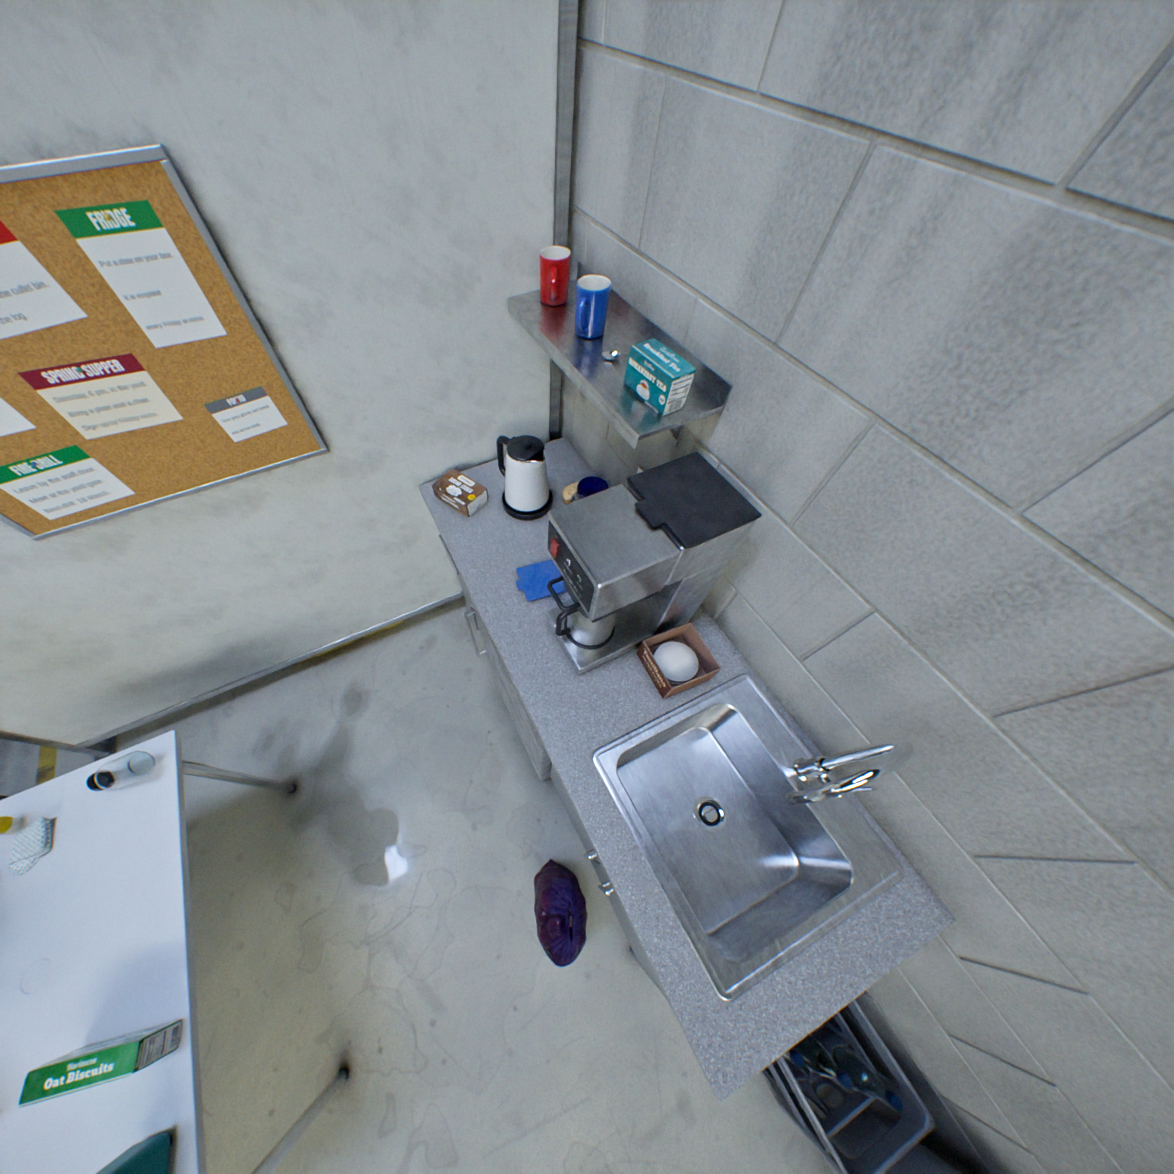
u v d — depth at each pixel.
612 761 0.968
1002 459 0.495
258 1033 1.424
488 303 1.091
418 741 1.905
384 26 0.684
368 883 1.635
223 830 1.735
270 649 1.821
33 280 0.722
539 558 1.266
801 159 0.558
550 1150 1.282
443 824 1.734
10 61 0.575
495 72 0.777
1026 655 0.548
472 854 1.679
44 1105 0.826
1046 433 0.455
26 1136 0.806
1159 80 0.327
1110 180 0.363
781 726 1.002
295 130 0.729
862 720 0.830
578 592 0.796
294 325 0.948
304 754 1.883
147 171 0.685
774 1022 0.744
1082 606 0.483
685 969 0.782
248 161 0.733
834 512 0.712
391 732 1.927
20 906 0.990
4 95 0.592
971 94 0.411
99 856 1.040
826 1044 1.324
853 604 0.748
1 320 0.742
